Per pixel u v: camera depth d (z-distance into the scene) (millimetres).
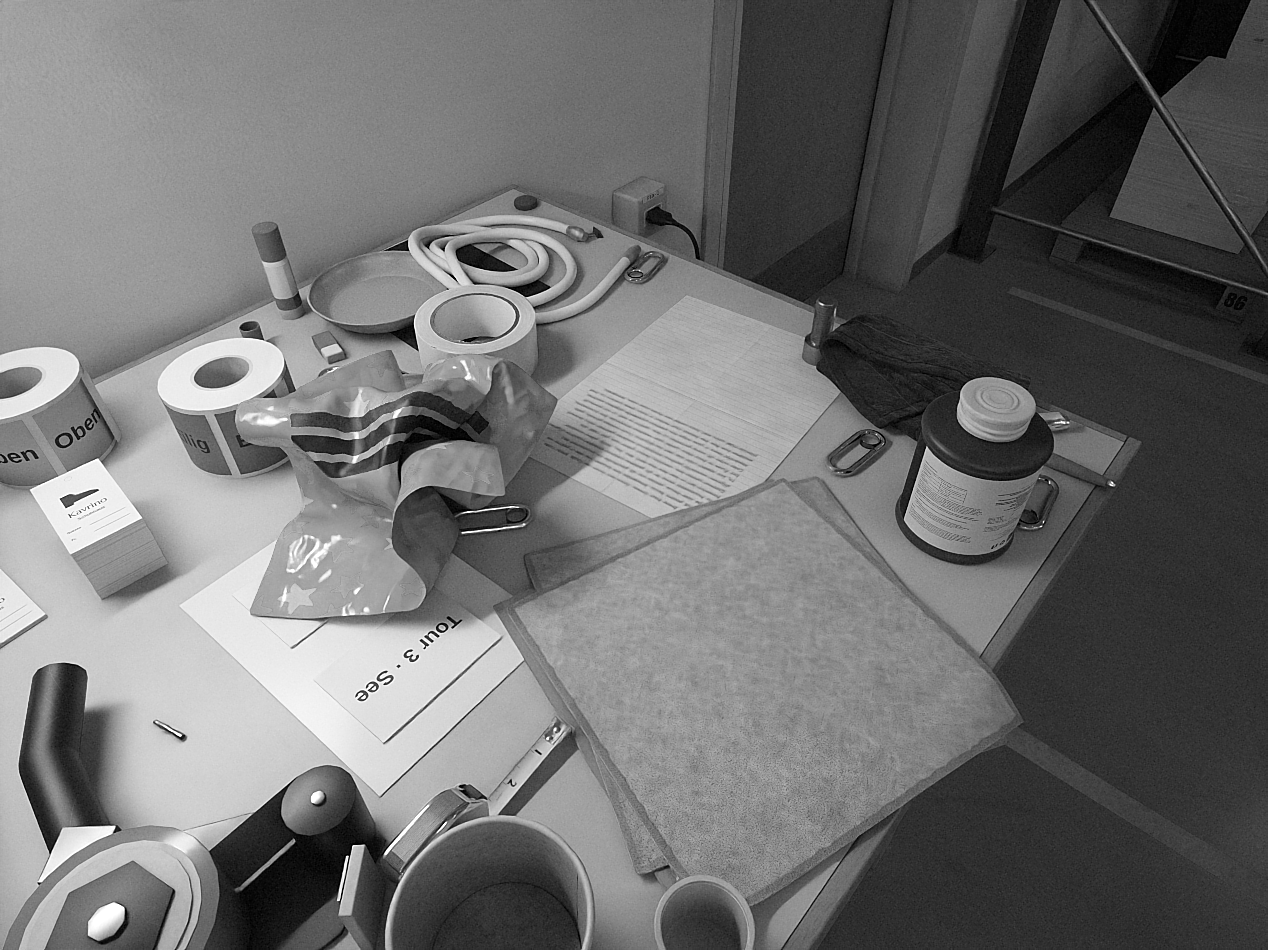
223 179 855
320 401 649
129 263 823
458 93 1022
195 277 879
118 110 756
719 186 1520
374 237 1024
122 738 545
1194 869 1297
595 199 1299
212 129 825
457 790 465
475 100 1046
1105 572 1722
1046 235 2736
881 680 561
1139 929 1237
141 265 832
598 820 502
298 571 635
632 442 746
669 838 486
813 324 806
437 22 958
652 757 523
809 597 611
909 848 1326
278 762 532
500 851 449
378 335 873
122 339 850
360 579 626
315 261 977
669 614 601
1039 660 1572
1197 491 1886
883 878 1293
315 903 468
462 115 1041
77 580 641
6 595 627
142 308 852
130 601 626
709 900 448
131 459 740
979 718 542
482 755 534
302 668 581
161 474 725
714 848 482
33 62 694
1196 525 1812
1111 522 1821
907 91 2154
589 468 723
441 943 447
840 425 761
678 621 597
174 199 827
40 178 735
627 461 729
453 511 689
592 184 1278
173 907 417
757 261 2128
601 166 1275
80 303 805
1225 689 1523
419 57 960
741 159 1864
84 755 537
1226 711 1491
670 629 592
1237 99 2328
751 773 514
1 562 655
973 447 584
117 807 512
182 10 759
